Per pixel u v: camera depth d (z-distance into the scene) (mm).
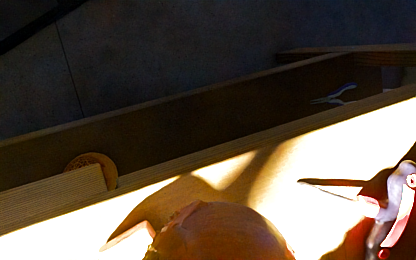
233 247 143
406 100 391
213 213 158
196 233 149
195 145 857
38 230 283
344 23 1410
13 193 366
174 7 1175
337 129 366
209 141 867
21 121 1082
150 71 1187
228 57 1271
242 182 339
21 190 370
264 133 447
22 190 369
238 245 143
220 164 328
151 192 310
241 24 1265
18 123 1080
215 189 331
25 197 348
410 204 379
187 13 1193
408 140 403
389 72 1533
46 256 289
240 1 1248
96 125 770
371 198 381
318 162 365
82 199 315
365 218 402
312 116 474
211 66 1256
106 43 1124
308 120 461
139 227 292
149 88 1196
